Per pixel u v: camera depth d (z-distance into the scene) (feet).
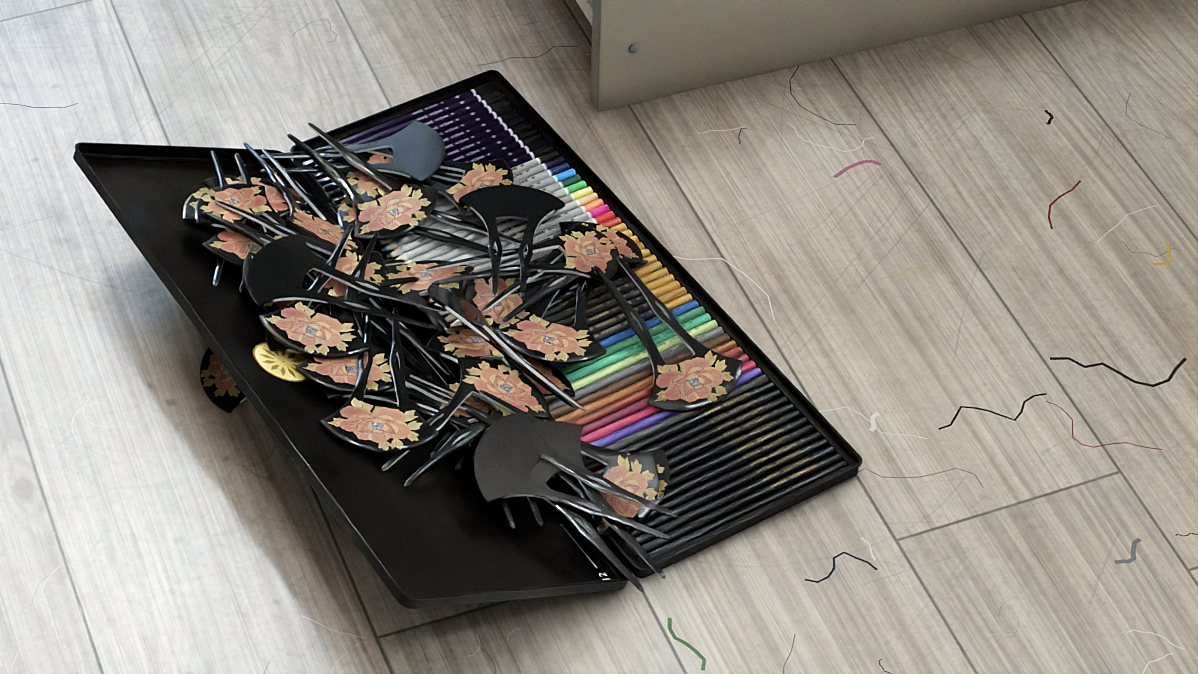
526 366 6.353
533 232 6.719
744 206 6.938
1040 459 6.328
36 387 6.412
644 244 6.790
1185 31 7.529
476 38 7.405
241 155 6.923
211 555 6.052
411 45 7.377
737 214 6.916
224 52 7.339
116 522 6.113
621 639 5.913
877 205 6.955
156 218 6.504
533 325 6.475
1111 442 6.373
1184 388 6.508
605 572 6.031
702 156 7.074
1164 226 6.930
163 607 5.939
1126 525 6.184
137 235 6.336
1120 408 6.455
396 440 6.037
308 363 6.169
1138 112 7.261
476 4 7.515
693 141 7.117
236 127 7.113
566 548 6.047
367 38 7.395
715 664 5.868
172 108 7.164
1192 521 6.197
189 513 6.140
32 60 7.300
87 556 6.038
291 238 6.432
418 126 7.032
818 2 7.222
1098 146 7.152
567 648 5.891
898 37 7.428
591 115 7.182
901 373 6.521
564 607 5.974
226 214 6.516
